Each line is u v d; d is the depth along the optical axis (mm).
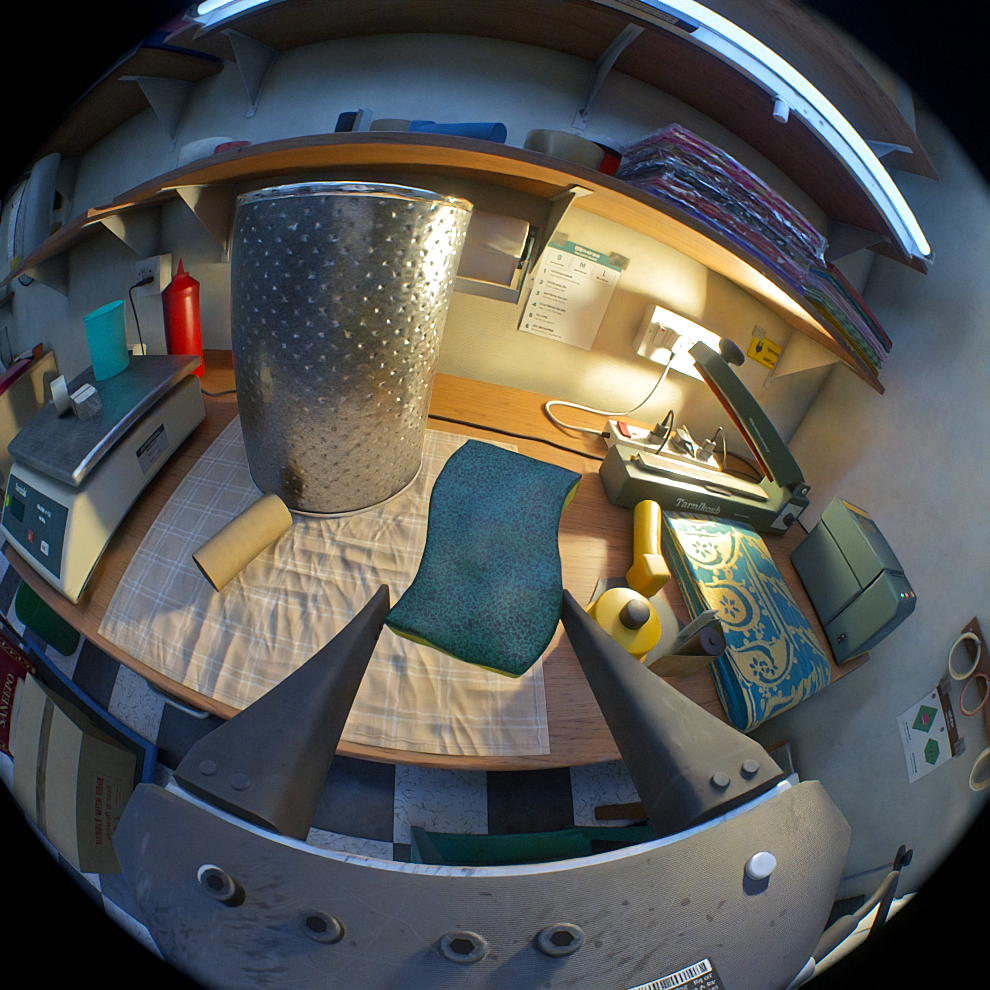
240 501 327
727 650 301
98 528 184
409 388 314
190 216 365
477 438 528
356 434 301
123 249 331
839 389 627
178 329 382
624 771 827
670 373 708
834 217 349
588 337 658
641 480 458
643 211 321
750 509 507
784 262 323
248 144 207
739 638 315
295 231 167
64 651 378
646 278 570
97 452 173
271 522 284
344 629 109
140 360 288
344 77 246
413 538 362
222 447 375
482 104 335
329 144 217
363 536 346
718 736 59
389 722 221
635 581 367
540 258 551
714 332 634
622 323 637
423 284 248
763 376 695
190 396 333
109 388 229
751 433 425
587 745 240
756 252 327
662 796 51
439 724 231
